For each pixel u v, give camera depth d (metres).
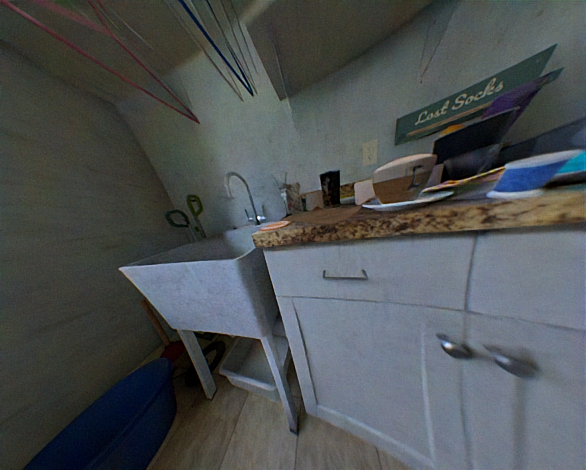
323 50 0.541
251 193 0.936
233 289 0.385
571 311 0.242
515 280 0.242
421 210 0.230
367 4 0.475
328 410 0.520
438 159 0.521
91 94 0.927
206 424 0.679
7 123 0.735
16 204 0.706
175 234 1.157
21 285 0.695
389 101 0.612
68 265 0.765
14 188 0.710
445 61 0.557
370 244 0.280
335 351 0.424
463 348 0.278
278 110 0.731
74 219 0.790
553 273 0.231
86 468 0.522
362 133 0.666
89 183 0.842
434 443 0.407
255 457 0.577
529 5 0.512
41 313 0.720
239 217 1.031
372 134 0.658
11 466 0.716
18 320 0.691
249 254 0.371
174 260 0.641
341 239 0.269
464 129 0.464
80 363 0.790
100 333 0.828
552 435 0.321
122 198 0.927
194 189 1.058
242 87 0.746
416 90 0.587
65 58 0.787
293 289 0.380
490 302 0.261
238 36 0.692
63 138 0.816
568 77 0.531
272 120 0.753
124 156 0.970
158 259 0.592
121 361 0.887
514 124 0.568
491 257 0.239
